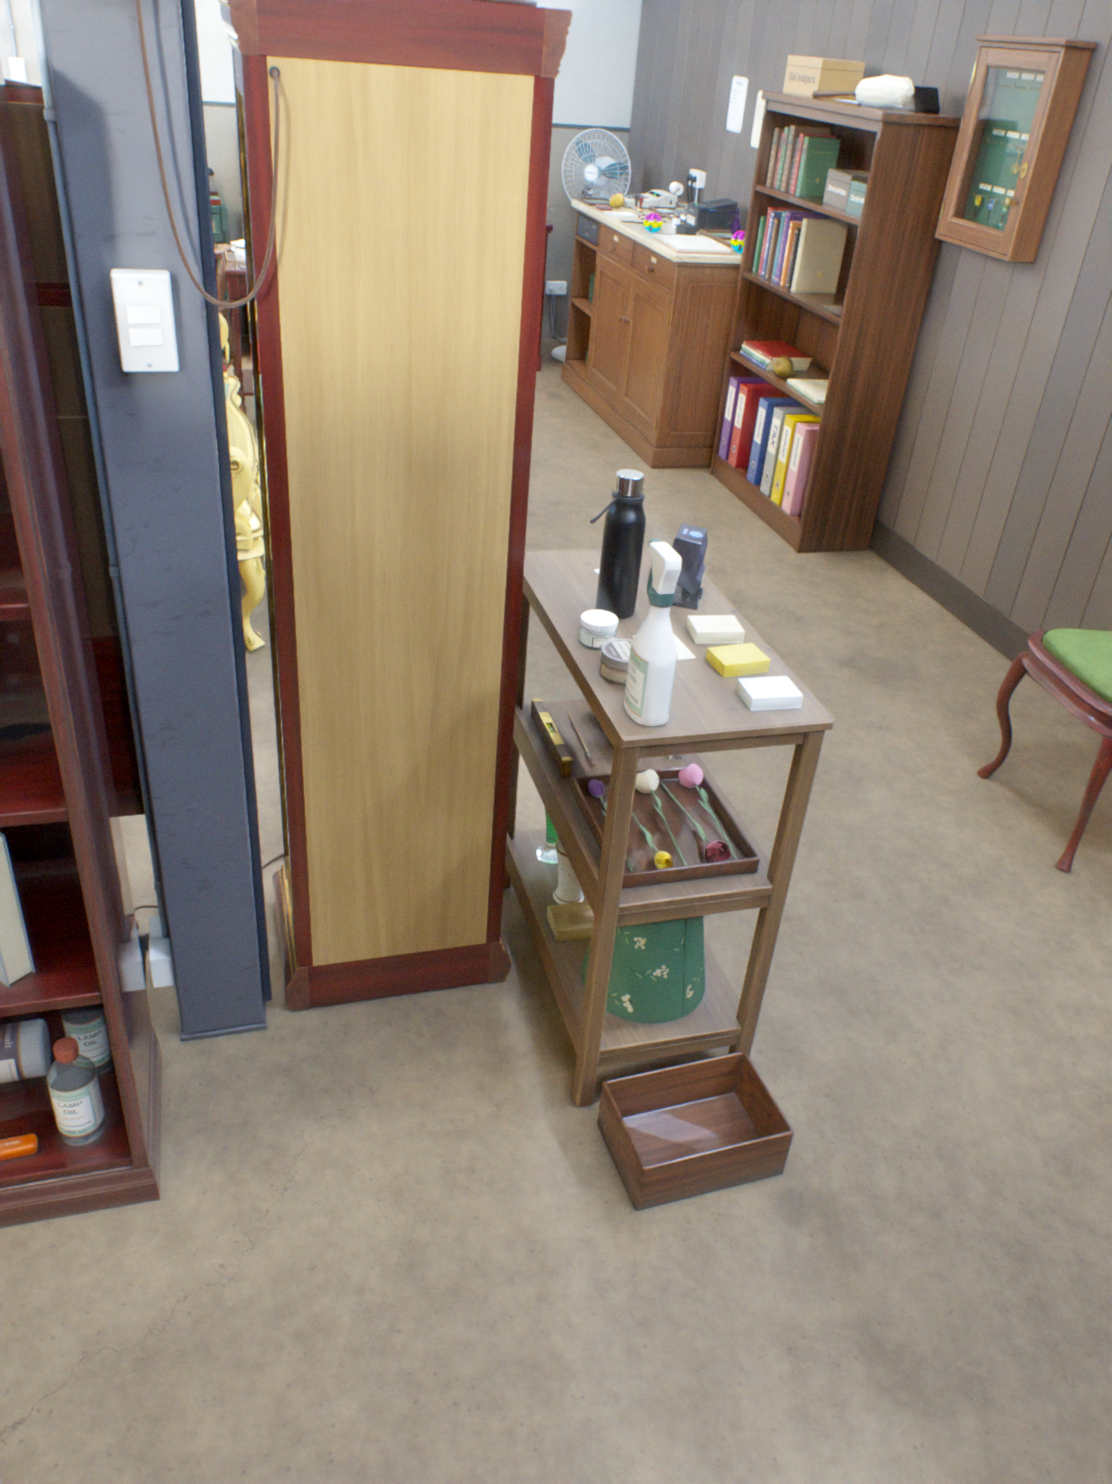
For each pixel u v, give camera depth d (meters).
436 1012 2.267
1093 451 3.353
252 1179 1.917
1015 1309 1.821
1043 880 2.784
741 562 4.325
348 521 1.744
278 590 1.772
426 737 1.988
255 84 1.415
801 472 4.422
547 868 2.453
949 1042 2.303
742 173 5.325
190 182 1.423
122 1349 1.662
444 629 1.886
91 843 1.490
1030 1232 1.943
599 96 6.489
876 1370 1.720
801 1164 2.026
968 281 3.831
